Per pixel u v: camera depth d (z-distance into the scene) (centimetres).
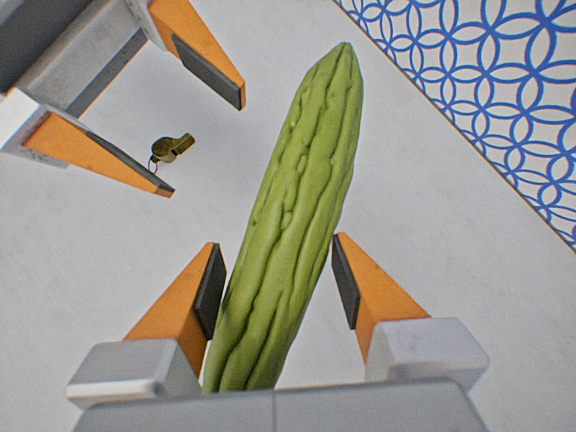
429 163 33.0
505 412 28.8
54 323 29.0
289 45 35.0
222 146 32.6
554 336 30.2
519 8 21.4
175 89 33.7
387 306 6.5
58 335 28.8
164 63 34.2
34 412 27.6
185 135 30.7
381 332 5.6
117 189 31.5
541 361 29.7
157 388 5.1
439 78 31.2
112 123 32.7
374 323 6.1
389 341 5.4
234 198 31.7
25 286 29.5
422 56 31.1
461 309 30.4
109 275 29.9
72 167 31.8
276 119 33.4
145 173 8.9
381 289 7.1
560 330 30.3
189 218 31.2
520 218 32.2
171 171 32.0
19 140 8.0
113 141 32.4
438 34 27.9
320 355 29.2
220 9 35.6
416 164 32.9
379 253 31.1
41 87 8.7
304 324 29.7
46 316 29.1
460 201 32.3
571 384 29.4
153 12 8.8
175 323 6.5
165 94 33.5
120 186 31.6
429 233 31.6
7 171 31.5
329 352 29.3
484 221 32.0
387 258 31.0
